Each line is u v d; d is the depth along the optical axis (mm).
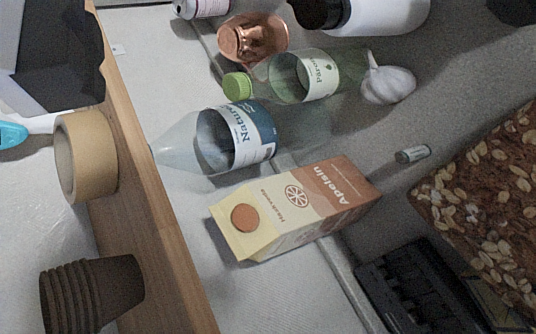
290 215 480
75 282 360
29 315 452
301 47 640
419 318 479
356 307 534
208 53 810
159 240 346
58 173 479
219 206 509
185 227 563
